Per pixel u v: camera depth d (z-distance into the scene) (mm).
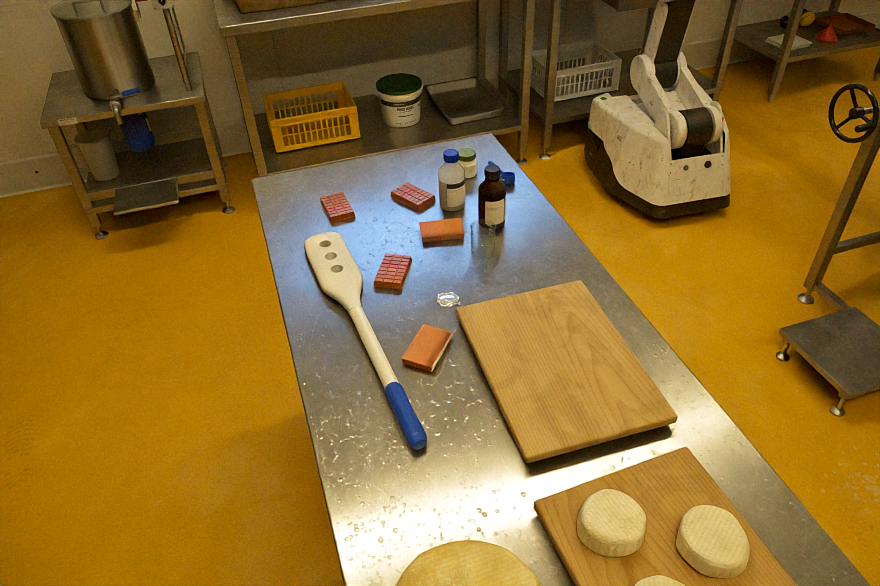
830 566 917
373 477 1047
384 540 967
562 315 1265
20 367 2481
